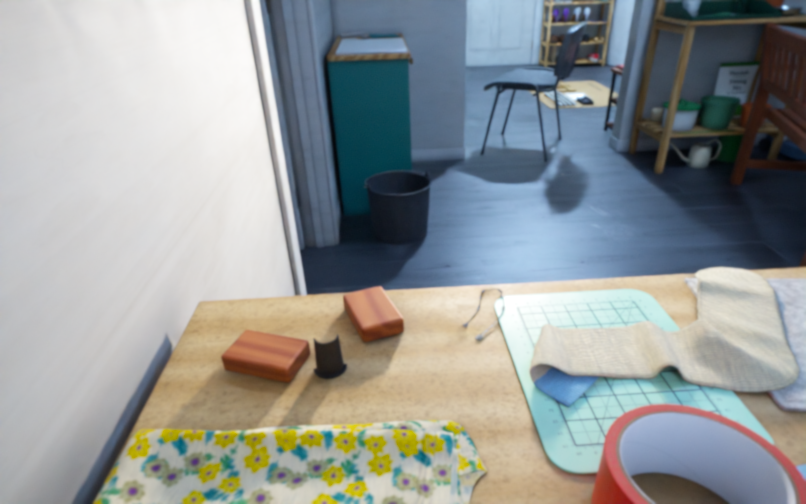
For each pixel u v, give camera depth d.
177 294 0.611
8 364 0.339
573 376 0.472
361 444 0.400
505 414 0.441
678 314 0.558
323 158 2.173
